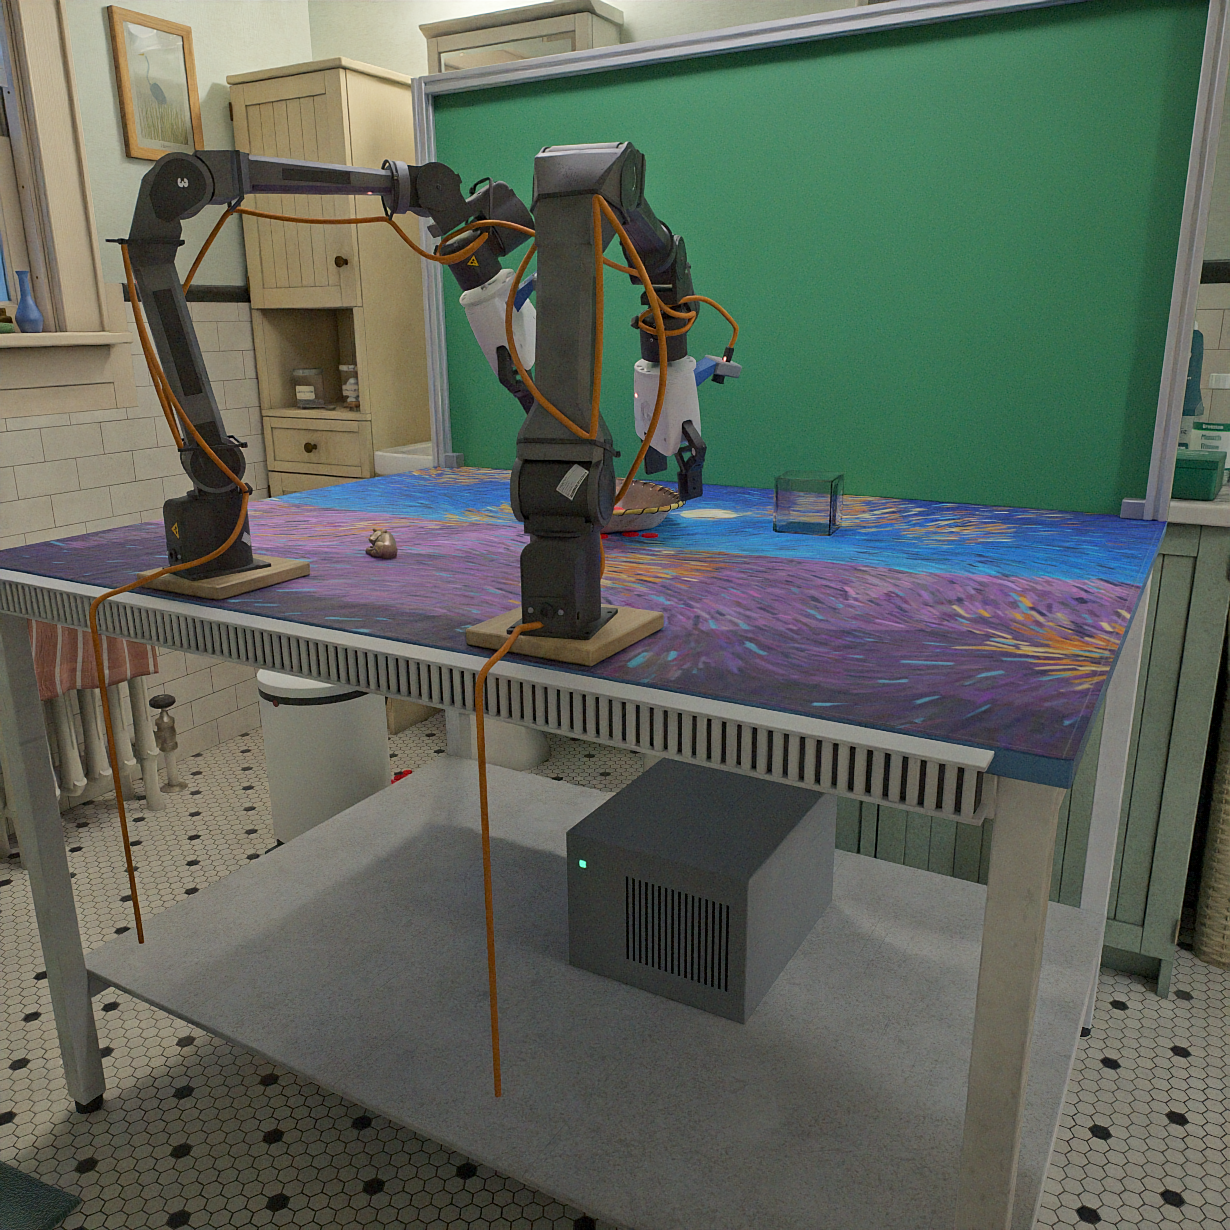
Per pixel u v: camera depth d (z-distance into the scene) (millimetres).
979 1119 811
